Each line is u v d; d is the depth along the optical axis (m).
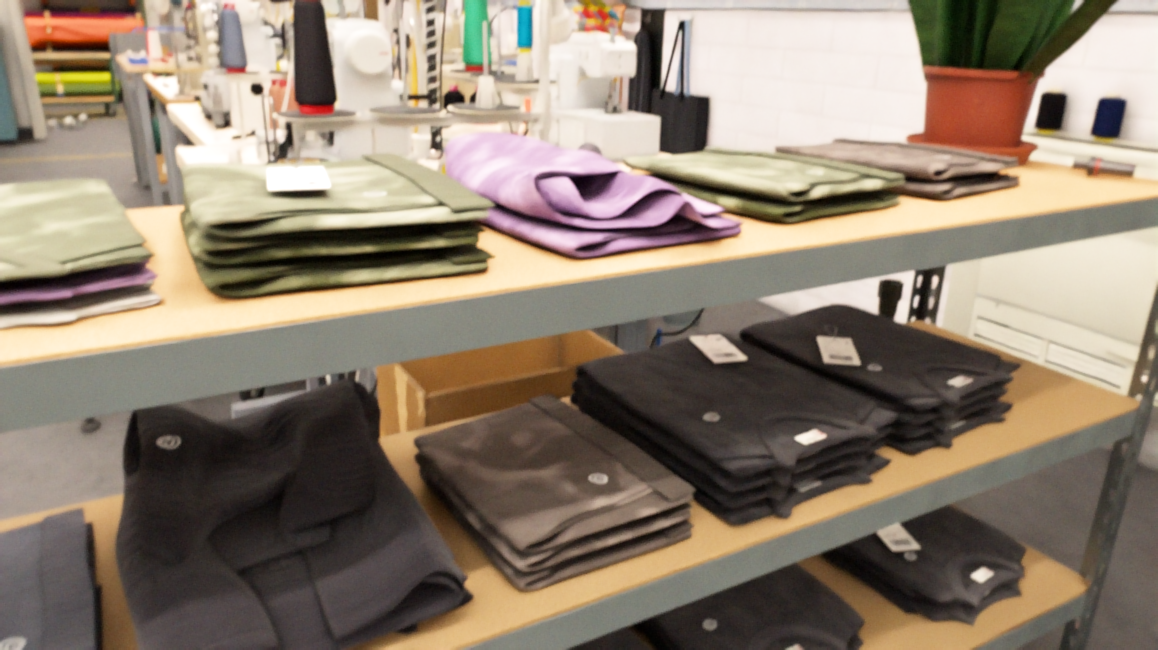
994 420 1.108
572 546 0.783
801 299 3.275
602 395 1.037
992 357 1.143
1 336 0.508
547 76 1.411
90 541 0.813
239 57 2.149
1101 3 1.044
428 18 1.881
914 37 2.659
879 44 2.779
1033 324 2.243
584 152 0.835
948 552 1.284
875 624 1.196
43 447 2.207
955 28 1.214
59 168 5.941
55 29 9.495
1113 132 2.125
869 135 2.872
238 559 0.723
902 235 0.814
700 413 0.965
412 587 0.676
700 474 0.911
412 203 0.643
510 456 0.901
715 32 3.475
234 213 0.567
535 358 1.546
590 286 0.652
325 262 0.620
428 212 0.623
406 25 6.640
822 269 0.774
